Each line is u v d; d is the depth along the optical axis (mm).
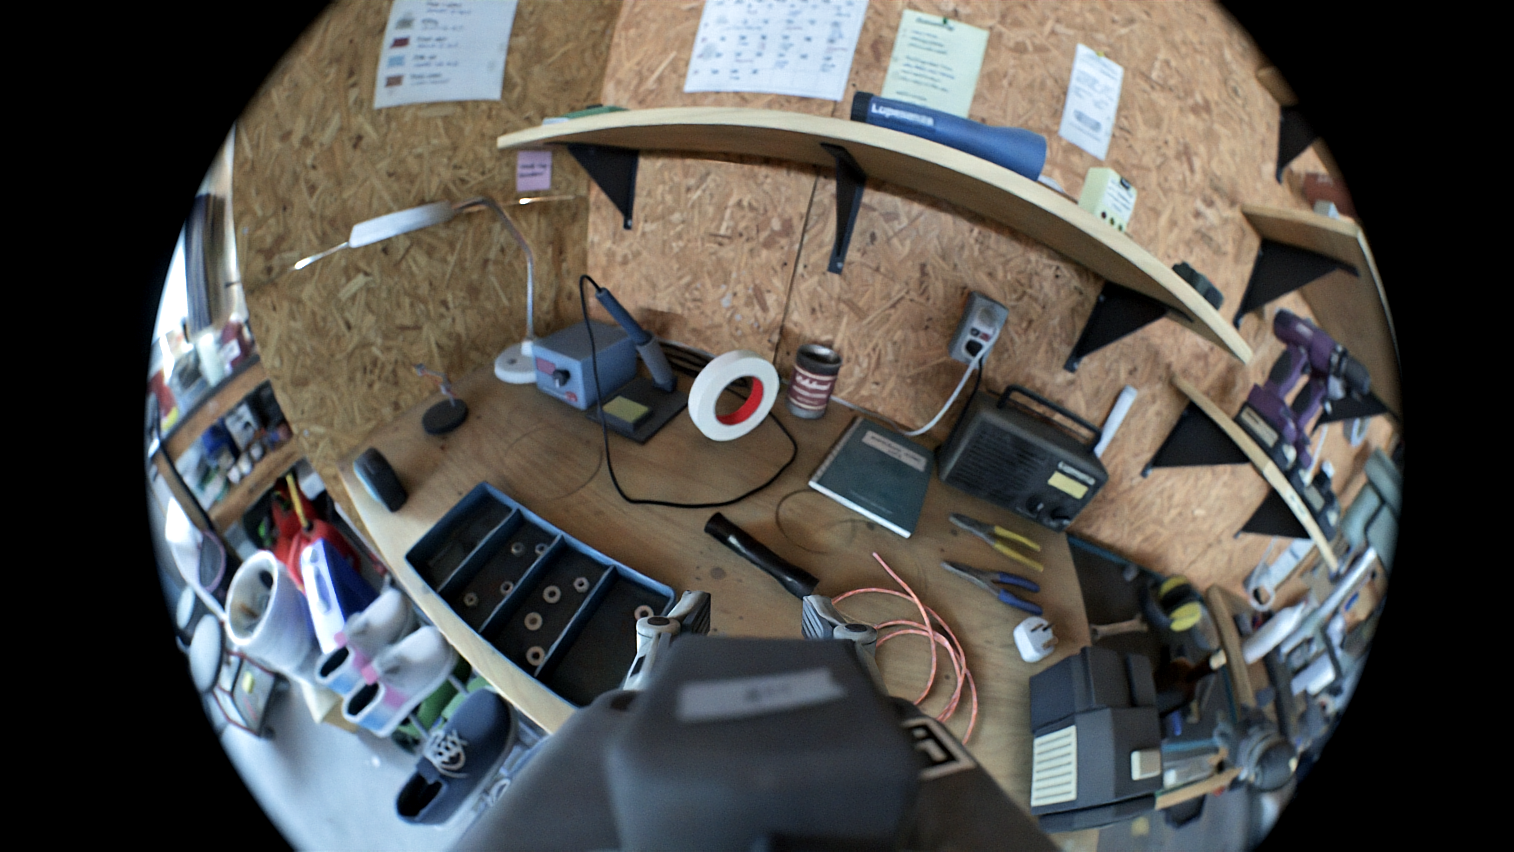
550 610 261
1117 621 423
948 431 611
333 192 136
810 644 53
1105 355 422
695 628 122
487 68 220
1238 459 242
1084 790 121
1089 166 285
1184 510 456
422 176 253
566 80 356
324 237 156
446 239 350
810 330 605
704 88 404
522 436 420
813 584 319
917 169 273
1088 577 504
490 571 268
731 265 586
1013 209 270
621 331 530
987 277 449
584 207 585
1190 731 210
